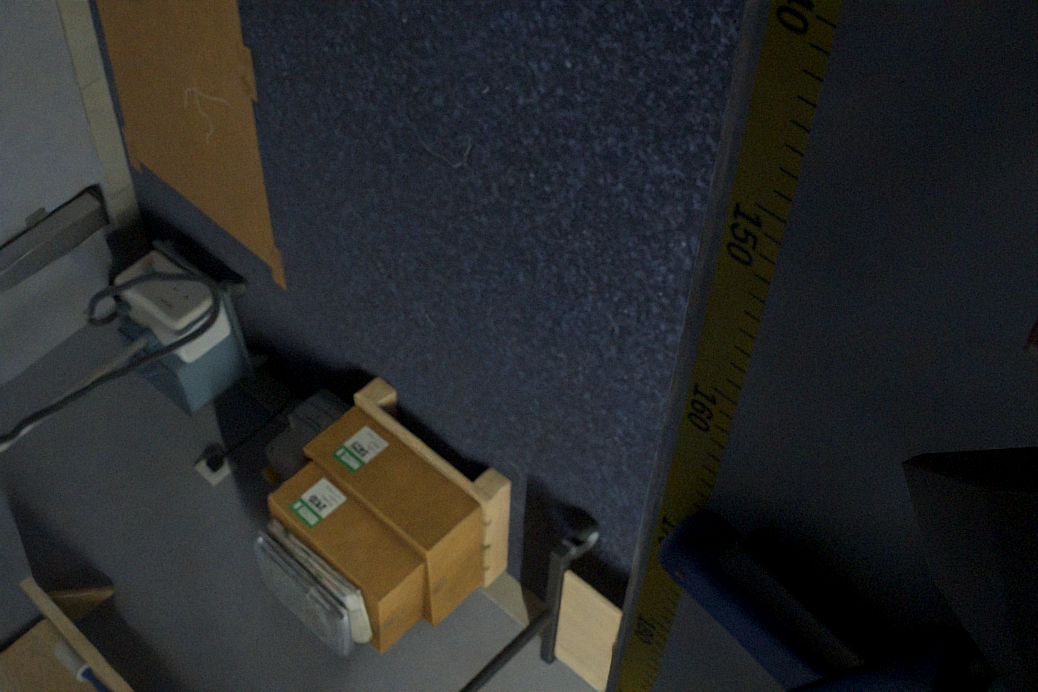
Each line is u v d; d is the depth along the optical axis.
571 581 2.589
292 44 2.364
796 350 0.443
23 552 3.126
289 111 2.528
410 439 2.874
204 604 3.063
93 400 3.432
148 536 3.175
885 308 0.399
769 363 0.458
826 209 0.392
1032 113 0.315
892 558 0.473
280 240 2.925
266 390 3.461
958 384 0.394
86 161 3.239
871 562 0.484
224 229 3.127
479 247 2.324
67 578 3.087
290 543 2.809
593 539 2.622
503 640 3.036
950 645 0.453
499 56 1.947
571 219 2.071
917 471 0.080
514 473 2.777
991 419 0.392
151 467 3.305
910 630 0.478
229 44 2.539
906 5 0.324
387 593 2.700
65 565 3.110
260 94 2.573
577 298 2.196
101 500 3.234
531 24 1.848
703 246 0.448
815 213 0.397
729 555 0.513
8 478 3.262
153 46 2.802
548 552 2.897
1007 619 0.071
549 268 2.202
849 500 0.471
